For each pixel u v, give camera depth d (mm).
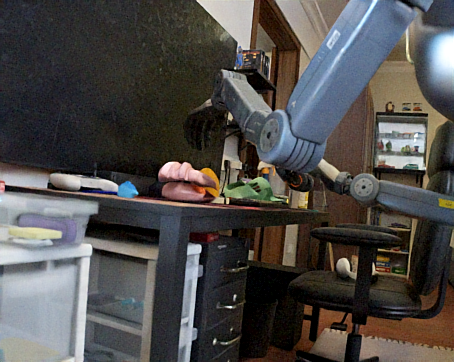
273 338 1977
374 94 4970
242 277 1154
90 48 1103
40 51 946
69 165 1087
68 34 1021
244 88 1058
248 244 1180
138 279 1007
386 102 4903
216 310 1002
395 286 1381
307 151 774
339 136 3829
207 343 965
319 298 1264
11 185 926
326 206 3576
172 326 690
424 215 921
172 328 690
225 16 2108
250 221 1014
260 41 4716
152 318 699
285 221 1320
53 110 1011
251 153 5020
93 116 1152
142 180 1224
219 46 1838
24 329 1056
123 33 1224
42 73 962
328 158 3856
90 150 1157
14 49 875
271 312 1821
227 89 1090
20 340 675
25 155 946
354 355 1410
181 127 1613
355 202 3721
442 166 1191
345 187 1046
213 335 995
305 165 796
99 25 1122
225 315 1058
